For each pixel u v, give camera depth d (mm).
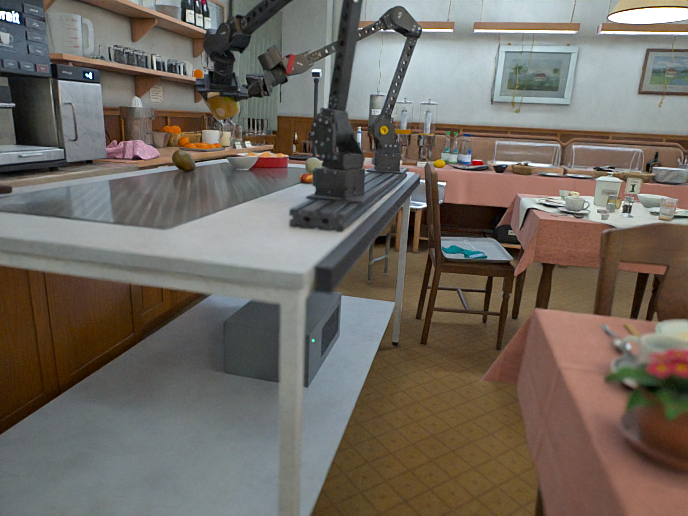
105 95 2745
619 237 1119
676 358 556
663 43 4635
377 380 2180
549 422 798
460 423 1896
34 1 1545
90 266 847
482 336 2689
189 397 1578
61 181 1518
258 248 865
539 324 969
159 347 1901
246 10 4134
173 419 1462
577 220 2078
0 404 1519
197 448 1341
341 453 1693
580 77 4853
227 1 4045
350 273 3676
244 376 1716
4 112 1683
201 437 1387
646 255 1119
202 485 1209
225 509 1139
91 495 1161
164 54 3255
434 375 2248
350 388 1677
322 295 1974
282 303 775
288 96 5267
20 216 1022
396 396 2061
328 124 1148
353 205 1108
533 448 857
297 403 820
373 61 5222
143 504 1142
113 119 2821
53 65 1705
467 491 1546
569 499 647
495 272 2398
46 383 1687
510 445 1779
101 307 1936
